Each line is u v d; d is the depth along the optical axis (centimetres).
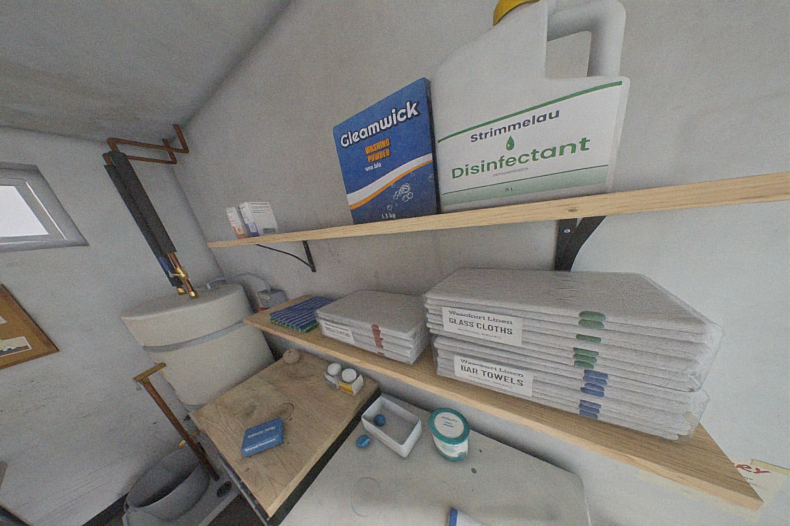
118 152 80.2
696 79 26.5
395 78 44.2
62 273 94.5
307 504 53.7
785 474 35.6
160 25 51.7
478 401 31.5
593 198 16.9
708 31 25.0
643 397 23.2
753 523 40.5
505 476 54.8
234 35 56.4
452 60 23.5
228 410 84.5
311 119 59.0
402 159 33.6
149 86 70.5
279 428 69.7
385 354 43.9
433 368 39.4
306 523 50.2
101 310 103.7
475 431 71.3
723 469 20.8
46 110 76.2
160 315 86.8
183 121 92.4
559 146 21.5
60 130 88.8
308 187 69.6
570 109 20.2
